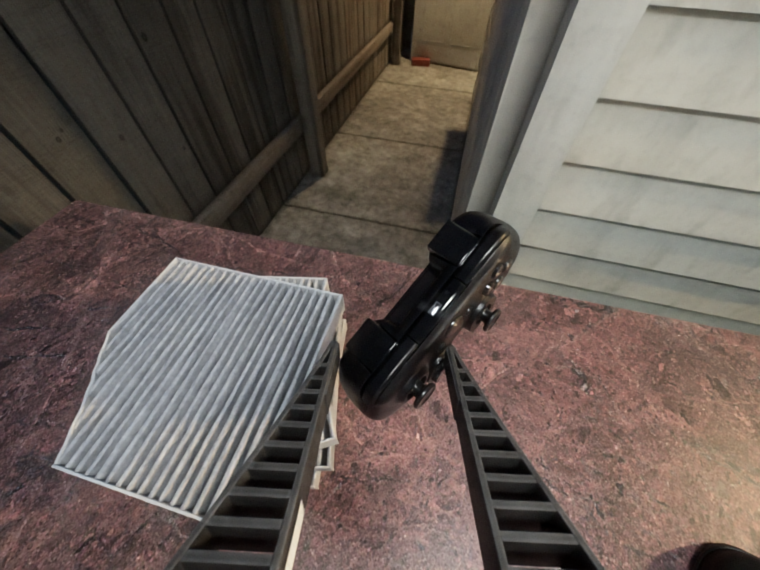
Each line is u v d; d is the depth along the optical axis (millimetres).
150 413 241
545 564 101
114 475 211
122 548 288
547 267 797
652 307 816
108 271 496
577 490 325
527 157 508
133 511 306
